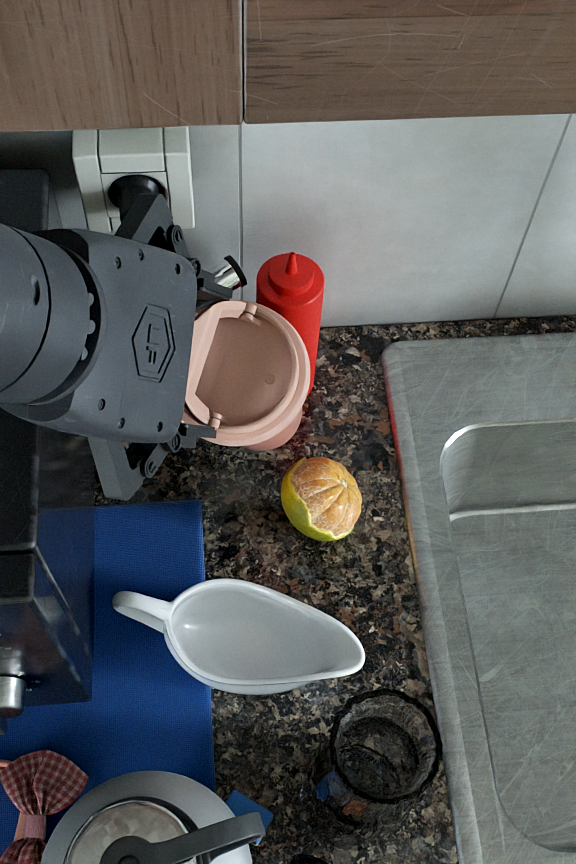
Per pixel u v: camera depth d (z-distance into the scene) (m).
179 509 0.871
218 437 0.616
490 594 1.030
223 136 0.740
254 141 0.747
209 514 0.873
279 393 0.610
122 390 0.477
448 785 0.773
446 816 0.763
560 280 0.942
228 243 0.849
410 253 0.884
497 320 0.986
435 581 0.851
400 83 0.281
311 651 0.799
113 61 0.265
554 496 1.065
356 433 0.919
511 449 0.970
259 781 0.769
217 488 0.886
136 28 0.257
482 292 0.948
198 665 0.795
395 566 0.858
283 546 0.862
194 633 0.809
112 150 0.684
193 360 0.582
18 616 0.580
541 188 0.824
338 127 0.742
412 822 0.760
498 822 0.761
